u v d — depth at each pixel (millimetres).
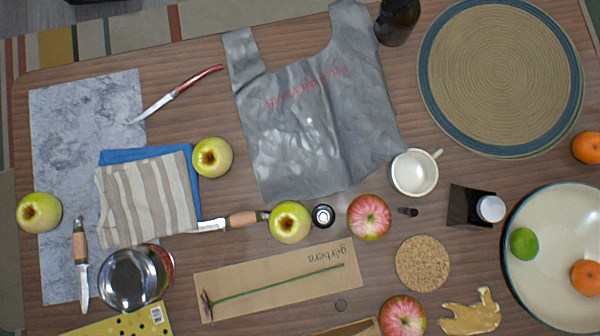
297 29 1083
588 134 961
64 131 1039
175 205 971
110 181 988
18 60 1869
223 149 956
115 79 1065
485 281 936
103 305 946
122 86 1061
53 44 1882
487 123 1008
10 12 1928
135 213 970
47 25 1908
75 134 1037
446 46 1055
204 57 1073
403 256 948
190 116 1040
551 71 1031
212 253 967
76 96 1058
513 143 995
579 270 892
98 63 1077
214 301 942
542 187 978
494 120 1010
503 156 991
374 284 942
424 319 877
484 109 1017
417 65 1046
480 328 906
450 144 1007
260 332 926
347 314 929
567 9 1075
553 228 950
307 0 1894
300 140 1012
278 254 962
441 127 1010
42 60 1866
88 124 1041
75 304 948
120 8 1916
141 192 976
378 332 911
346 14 1084
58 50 1875
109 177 986
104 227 970
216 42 1081
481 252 950
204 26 1881
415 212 814
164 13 1900
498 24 1062
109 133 1035
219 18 1887
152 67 1071
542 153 996
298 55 1067
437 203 978
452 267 945
